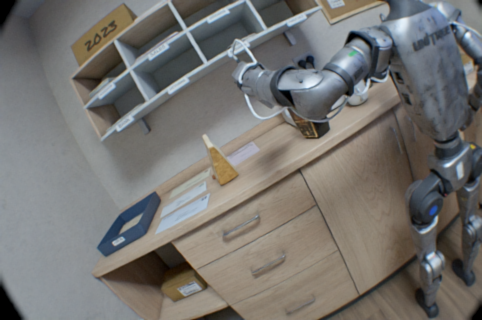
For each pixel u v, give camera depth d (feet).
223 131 4.081
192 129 4.026
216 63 3.134
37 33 3.190
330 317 3.430
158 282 3.857
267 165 2.724
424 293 2.357
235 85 3.925
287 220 2.680
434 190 1.708
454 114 1.380
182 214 2.760
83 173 3.664
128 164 4.054
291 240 2.749
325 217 2.721
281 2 3.582
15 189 1.985
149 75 3.461
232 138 4.121
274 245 2.743
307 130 2.629
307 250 2.809
